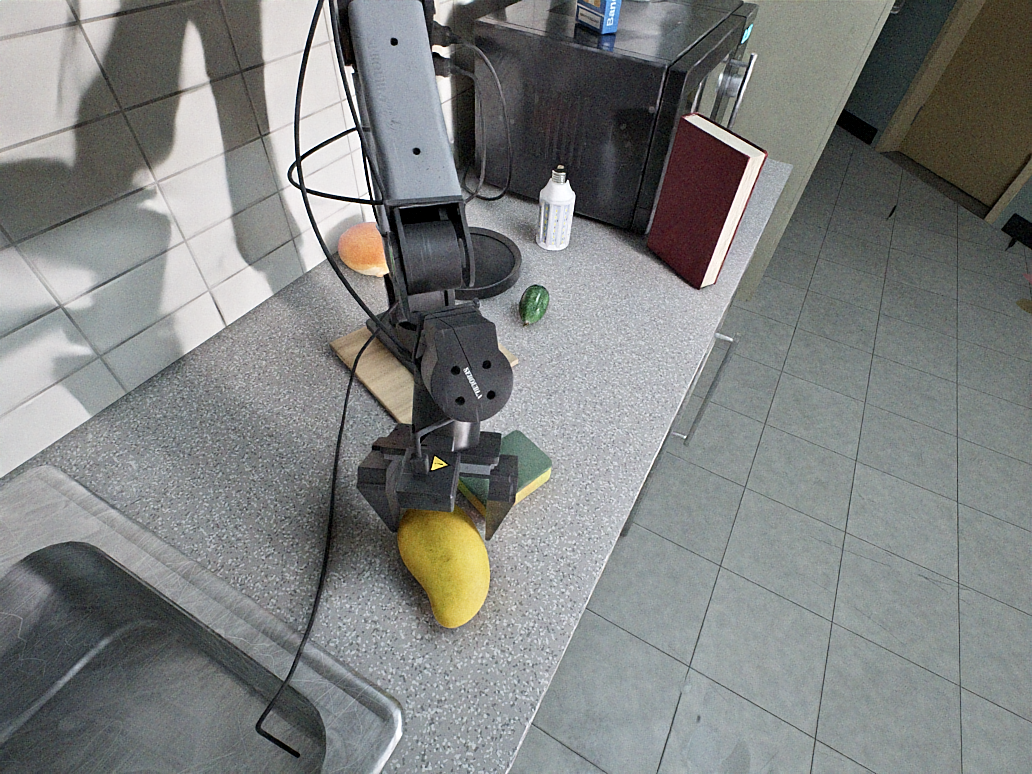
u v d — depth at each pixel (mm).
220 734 588
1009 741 1291
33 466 601
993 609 1503
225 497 589
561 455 652
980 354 2223
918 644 1426
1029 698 1357
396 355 725
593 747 1228
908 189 3179
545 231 922
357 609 517
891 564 1574
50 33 481
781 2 1670
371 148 538
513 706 471
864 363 2147
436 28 830
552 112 907
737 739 1256
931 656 1408
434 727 457
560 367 752
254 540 558
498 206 1033
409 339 687
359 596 526
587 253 945
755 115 1895
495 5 1020
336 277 857
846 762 1240
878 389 2053
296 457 628
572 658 1350
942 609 1494
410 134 430
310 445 640
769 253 2183
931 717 1314
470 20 973
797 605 1475
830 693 1334
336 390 700
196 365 715
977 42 2997
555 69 860
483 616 520
